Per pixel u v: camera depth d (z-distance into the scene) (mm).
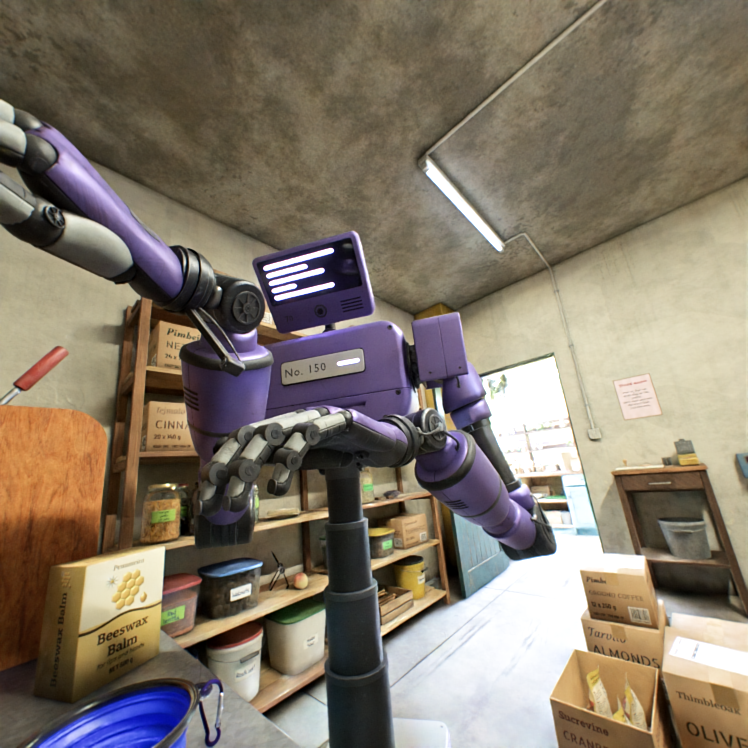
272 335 2128
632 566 1459
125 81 1530
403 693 1625
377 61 1552
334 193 2253
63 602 421
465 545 2869
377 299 3642
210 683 317
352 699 773
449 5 1386
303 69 1554
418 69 1599
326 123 1802
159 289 384
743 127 2062
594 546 3819
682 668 989
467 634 2129
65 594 423
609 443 2868
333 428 384
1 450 522
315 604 1945
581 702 1242
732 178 2462
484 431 868
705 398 2485
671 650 1078
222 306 464
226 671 1502
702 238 2597
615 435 2845
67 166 266
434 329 861
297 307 1020
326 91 1653
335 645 823
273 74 1562
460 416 882
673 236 2724
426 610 2554
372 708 774
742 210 2459
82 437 605
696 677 945
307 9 1356
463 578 2711
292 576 2103
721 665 981
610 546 2781
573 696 1203
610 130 2000
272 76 1569
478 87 1701
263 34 1418
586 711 996
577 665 1301
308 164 2027
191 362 481
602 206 2618
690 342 2578
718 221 2544
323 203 2326
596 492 2893
